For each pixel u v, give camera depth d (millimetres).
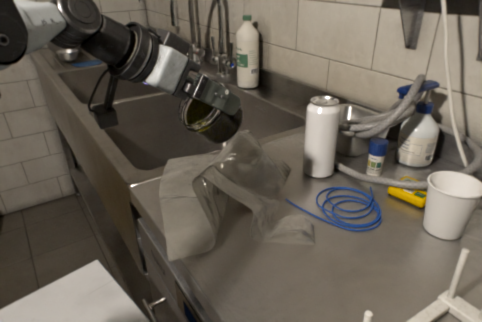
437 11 802
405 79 906
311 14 1104
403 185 708
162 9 2006
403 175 805
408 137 809
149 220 707
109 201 1124
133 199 780
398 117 722
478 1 736
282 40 1245
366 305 512
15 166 2168
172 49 441
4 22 310
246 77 1335
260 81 1393
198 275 565
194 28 1654
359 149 874
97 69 1680
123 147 1327
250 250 610
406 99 716
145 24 2240
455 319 493
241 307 513
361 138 795
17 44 321
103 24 408
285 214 692
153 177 819
